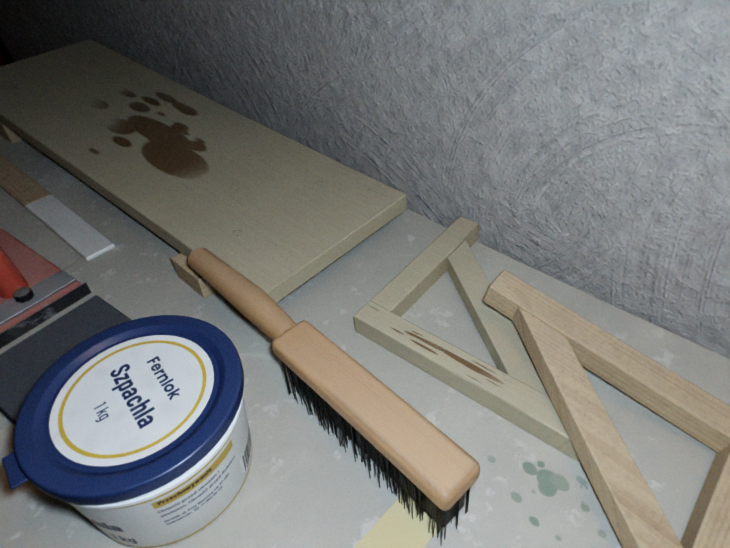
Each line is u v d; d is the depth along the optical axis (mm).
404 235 565
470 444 398
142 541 351
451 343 462
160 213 546
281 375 450
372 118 594
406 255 543
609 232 473
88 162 619
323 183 566
